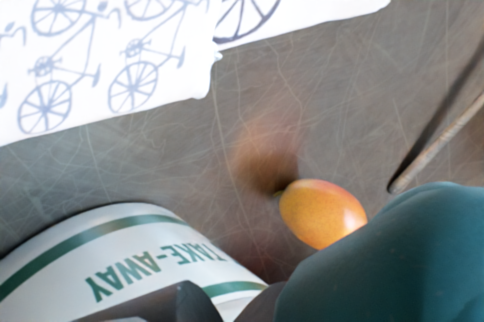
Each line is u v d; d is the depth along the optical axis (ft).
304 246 1.885
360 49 1.620
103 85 1.227
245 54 1.466
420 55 1.731
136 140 1.440
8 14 1.098
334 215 1.676
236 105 1.523
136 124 1.420
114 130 1.401
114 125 1.395
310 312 0.344
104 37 1.193
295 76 1.564
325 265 0.349
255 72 1.503
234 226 1.712
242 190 1.663
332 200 1.682
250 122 1.567
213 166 1.579
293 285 0.360
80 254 1.402
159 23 1.224
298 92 1.593
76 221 1.445
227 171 1.608
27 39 1.141
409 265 0.318
